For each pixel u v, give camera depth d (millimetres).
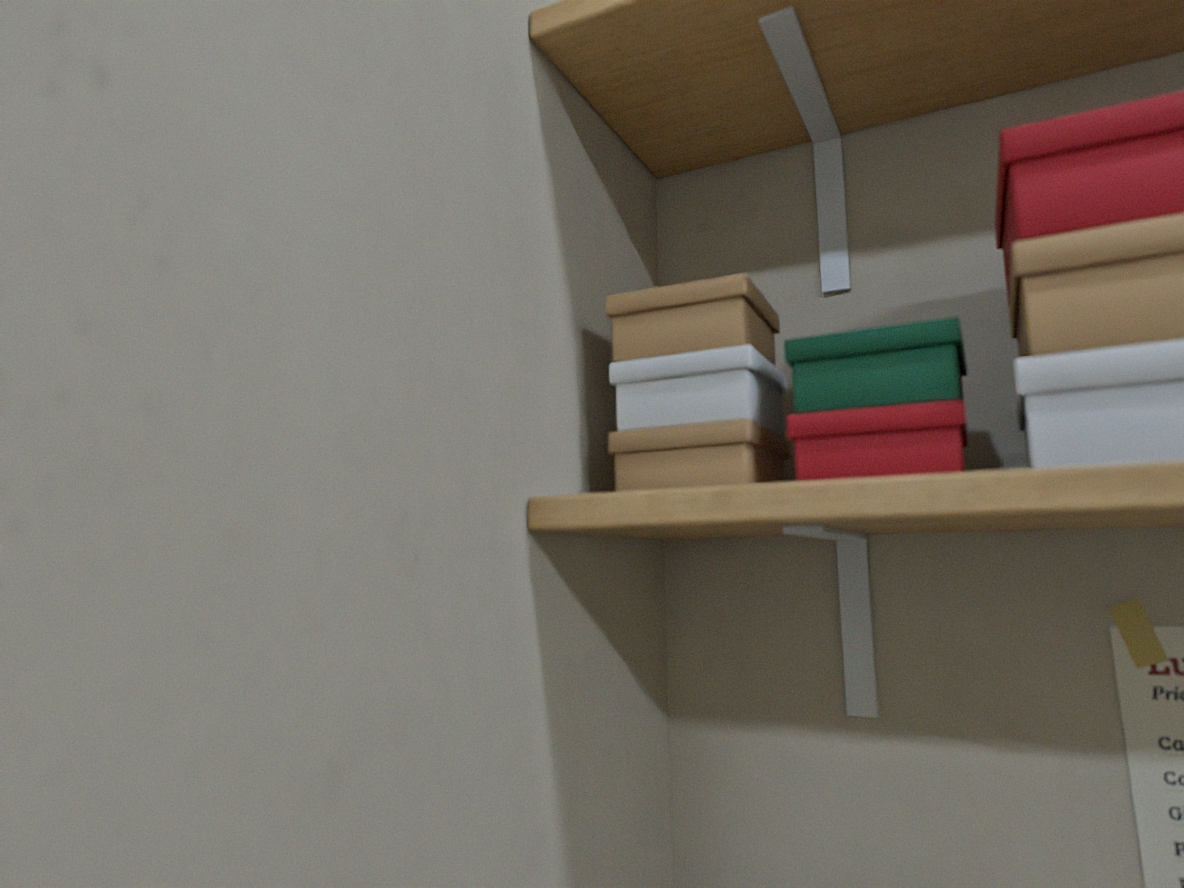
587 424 553
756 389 497
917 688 561
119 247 260
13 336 229
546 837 463
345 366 348
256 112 315
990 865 527
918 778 553
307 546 320
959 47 533
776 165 664
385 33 391
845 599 587
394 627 362
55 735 231
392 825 351
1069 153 400
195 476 278
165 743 260
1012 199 413
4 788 218
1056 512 350
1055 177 401
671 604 652
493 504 442
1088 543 527
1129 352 378
